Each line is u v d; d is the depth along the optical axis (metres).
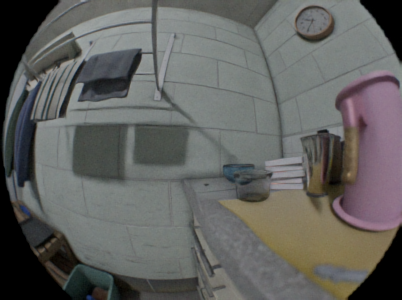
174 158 0.481
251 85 0.663
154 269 0.356
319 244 0.052
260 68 0.724
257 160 0.610
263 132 0.645
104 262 0.252
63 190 0.255
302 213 0.125
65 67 0.130
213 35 0.635
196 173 0.503
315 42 0.324
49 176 0.213
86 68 0.166
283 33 0.520
